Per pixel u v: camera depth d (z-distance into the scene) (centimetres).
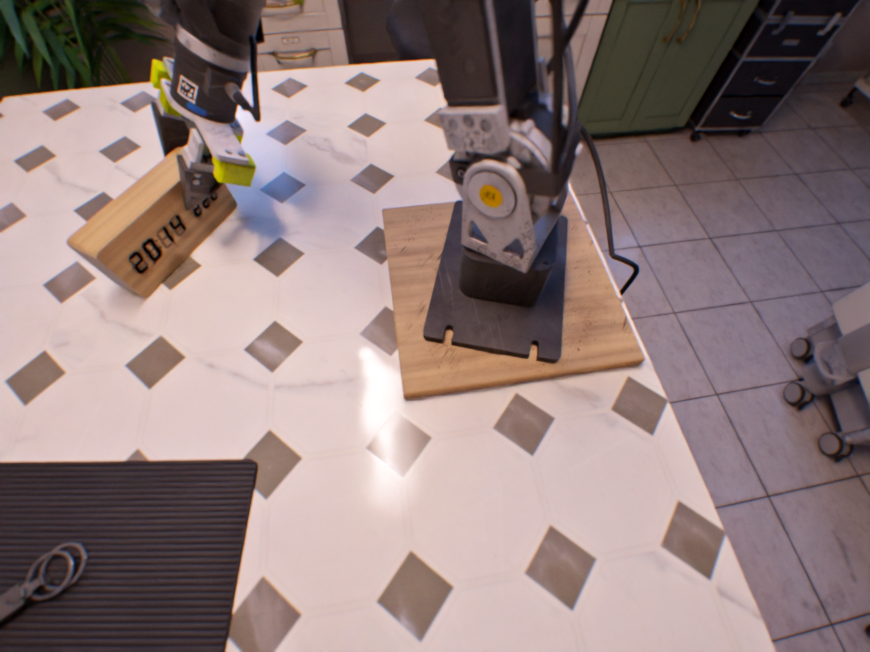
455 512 29.6
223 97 31.9
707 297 143.7
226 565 27.2
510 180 24.0
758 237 158.8
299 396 33.7
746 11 139.3
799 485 112.0
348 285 39.4
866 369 97.4
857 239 159.7
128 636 25.1
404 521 29.2
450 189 46.4
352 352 35.9
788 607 97.4
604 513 29.7
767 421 121.2
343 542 28.4
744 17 141.1
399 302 36.9
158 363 35.0
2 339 35.8
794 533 105.8
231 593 26.4
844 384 109.8
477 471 31.0
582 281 38.5
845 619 96.2
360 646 25.5
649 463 31.5
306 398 33.7
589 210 164.1
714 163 180.8
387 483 30.5
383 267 40.6
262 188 46.0
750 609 26.7
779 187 173.9
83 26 115.5
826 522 107.2
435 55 20.8
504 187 24.5
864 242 159.0
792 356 132.5
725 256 153.5
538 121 23.5
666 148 185.3
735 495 110.5
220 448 31.5
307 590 26.9
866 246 157.9
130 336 36.2
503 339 34.2
